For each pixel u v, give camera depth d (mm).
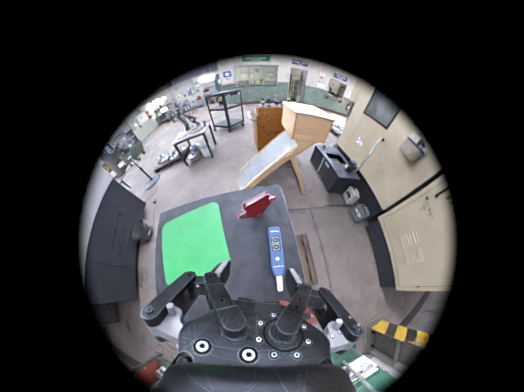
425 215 436
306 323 56
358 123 750
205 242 314
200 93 2788
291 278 120
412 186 501
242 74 2241
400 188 650
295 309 61
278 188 371
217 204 348
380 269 1134
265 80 2857
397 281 822
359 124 746
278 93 2669
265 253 311
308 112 488
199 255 303
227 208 347
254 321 54
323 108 3314
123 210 858
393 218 841
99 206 437
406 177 532
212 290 65
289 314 54
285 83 2123
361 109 564
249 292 283
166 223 329
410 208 594
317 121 531
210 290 64
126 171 1905
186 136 1125
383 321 885
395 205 857
